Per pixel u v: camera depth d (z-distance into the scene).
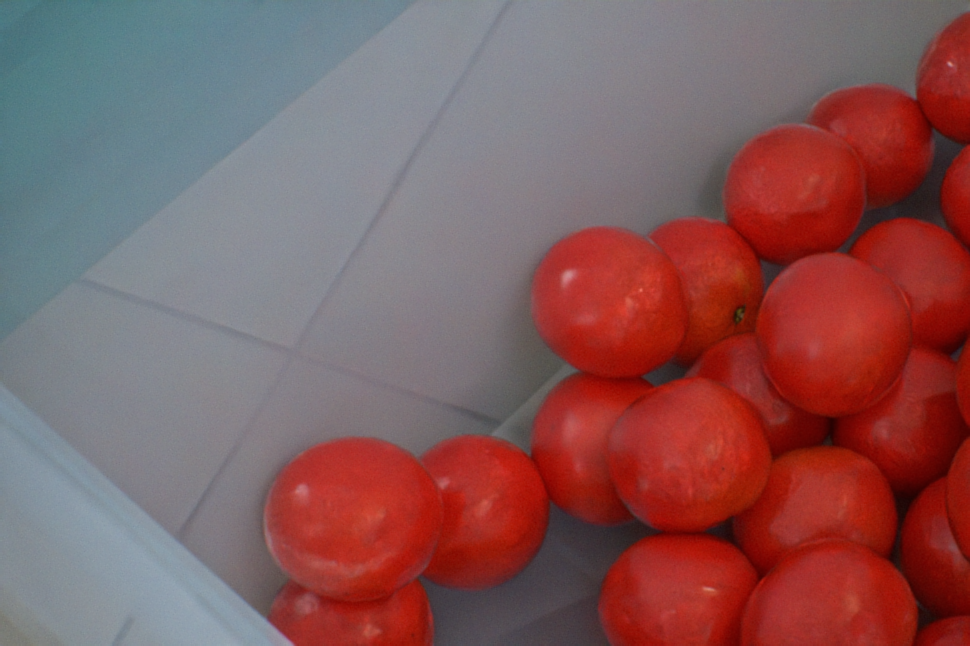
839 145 0.776
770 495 0.701
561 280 0.716
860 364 0.686
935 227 0.768
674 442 0.675
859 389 0.691
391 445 0.679
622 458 0.688
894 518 0.708
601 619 0.696
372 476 0.663
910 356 0.733
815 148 0.768
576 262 0.716
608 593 0.691
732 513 0.687
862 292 0.692
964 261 0.760
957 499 0.648
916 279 0.749
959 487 0.648
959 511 0.647
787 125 0.783
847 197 0.769
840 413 0.701
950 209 0.781
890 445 0.718
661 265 0.722
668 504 0.681
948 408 0.721
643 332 0.712
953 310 0.751
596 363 0.719
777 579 0.658
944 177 0.791
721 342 0.746
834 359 0.685
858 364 0.686
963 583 0.684
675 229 0.765
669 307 0.717
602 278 0.711
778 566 0.664
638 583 0.681
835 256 0.708
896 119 0.803
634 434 0.685
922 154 0.810
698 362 0.746
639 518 0.698
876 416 0.719
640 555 0.688
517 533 0.715
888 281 0.705
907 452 0.717
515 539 0.715
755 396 0.724
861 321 0.686
